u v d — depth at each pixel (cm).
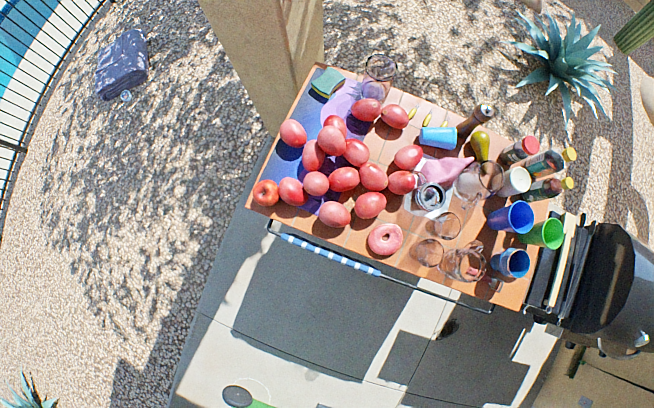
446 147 72.9
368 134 77.0
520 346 150.9
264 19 62.2
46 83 170.2
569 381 124.1
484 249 72.4
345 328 155.4
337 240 73.2
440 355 151.9
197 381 150.3
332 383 150.5
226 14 63.7
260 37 70.9
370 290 158.3
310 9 73.5
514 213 67.0
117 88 171.2
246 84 106.8
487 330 153.4
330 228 73.6
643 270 53.0
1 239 162.1
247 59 86.0
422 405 147.2
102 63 165.3
